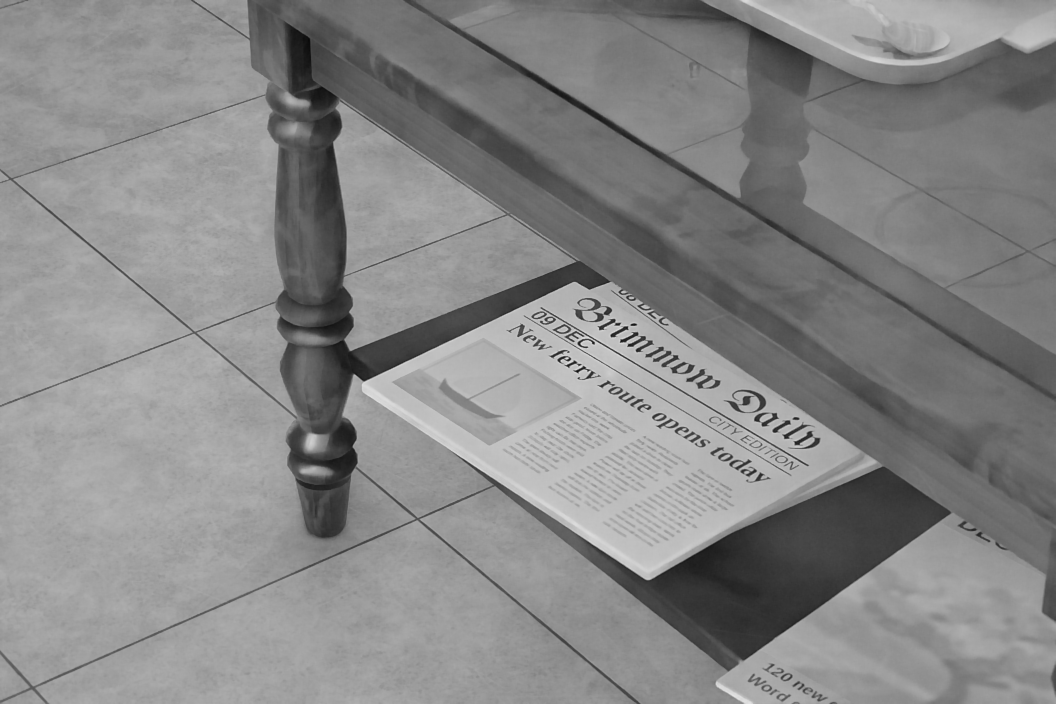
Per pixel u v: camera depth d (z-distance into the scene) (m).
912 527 1.657
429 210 2.280
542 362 1.783
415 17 1.595
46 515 1.921
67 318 2.139
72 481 1.955
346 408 2.033
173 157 2.358
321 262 1.765
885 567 1.600
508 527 1.908
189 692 1.759
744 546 1.642
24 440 1.998
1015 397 1.259
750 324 1.344
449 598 1.841
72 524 1.912
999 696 1.502
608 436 1.712
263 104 2.440
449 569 1.867
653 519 1.638
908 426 1.268
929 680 1.513
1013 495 1.222
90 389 2.055
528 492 1.662
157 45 2.539
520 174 1.473
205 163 2.349
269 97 1.711
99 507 1.929
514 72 1.536
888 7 1.595
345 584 1.854
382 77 1.560
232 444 1.994
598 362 1.783
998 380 1.271
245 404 2.037
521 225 2.259
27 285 2.181
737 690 1.506
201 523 1.912
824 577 1.616
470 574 1.863
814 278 1.348
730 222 1.394
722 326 1.413
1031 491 1.211
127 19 2.586
